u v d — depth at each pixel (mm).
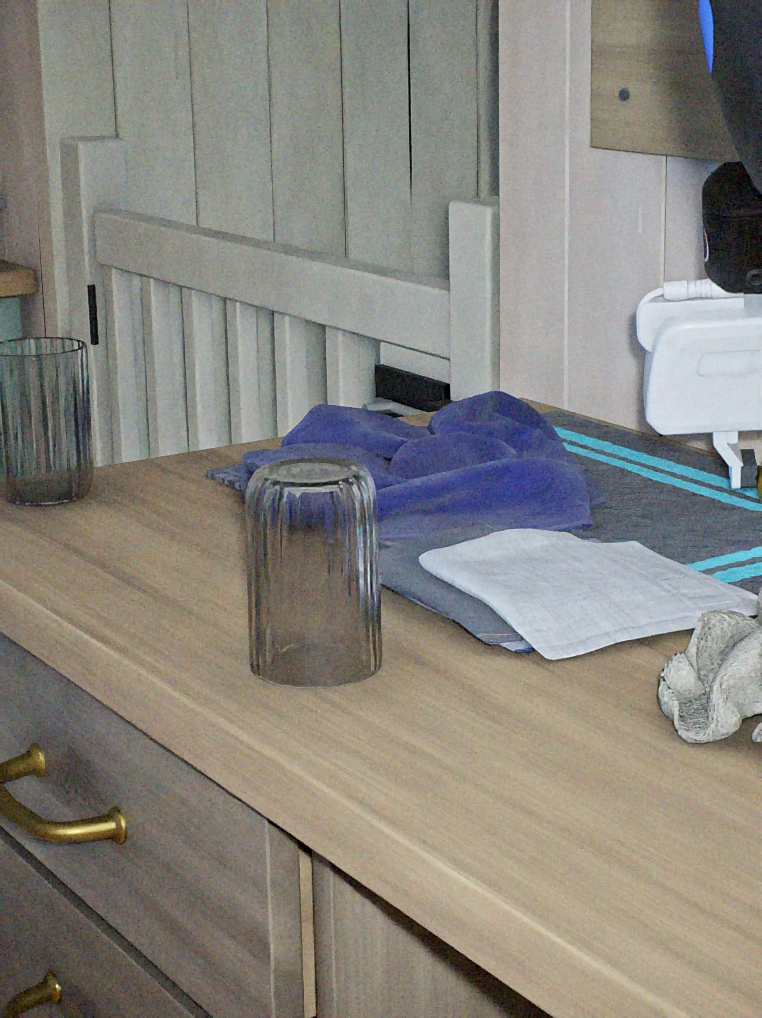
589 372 1527
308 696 945
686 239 1408
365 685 958
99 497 1301
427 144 2616
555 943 712
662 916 723
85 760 1109
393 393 1784
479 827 800
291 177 2515
